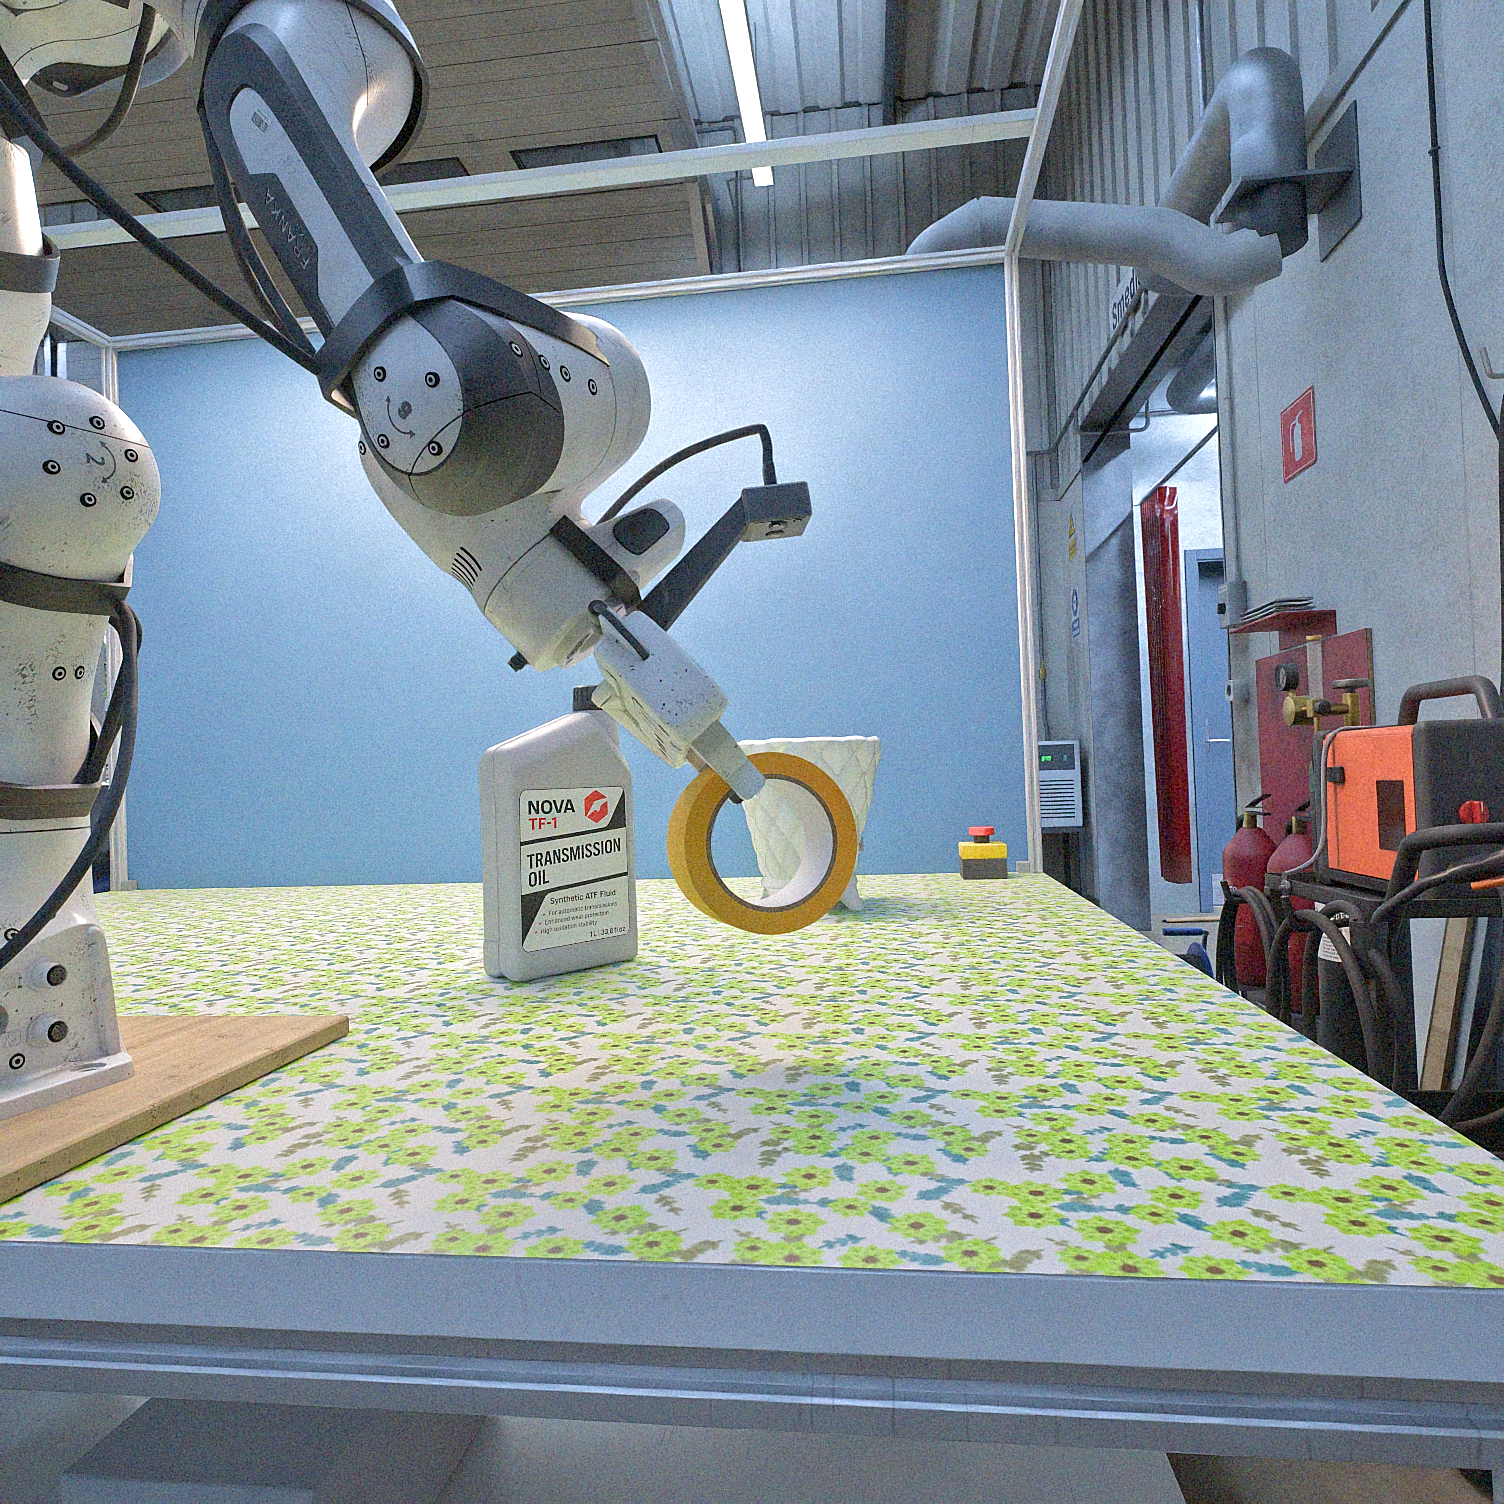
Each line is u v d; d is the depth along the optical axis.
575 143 5.248
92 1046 0.551
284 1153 0.459
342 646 1.757
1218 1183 0.392
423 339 0.443
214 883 1.781
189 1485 0.715
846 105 6.024
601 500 1.699
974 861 1.502
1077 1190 0.390
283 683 1.771
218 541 1.794
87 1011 0.549
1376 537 2.245
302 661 1.767
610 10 4.351
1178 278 2.430
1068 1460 0.907
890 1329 0.333
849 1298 0.335
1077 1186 0.393
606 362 0.525
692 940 1.025
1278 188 2.300
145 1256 0.370
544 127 5.111
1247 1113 0.468
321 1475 0.718
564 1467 0.921
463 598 1.729
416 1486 0.848
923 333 1.631
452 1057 0.612
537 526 0.567
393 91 0.524
